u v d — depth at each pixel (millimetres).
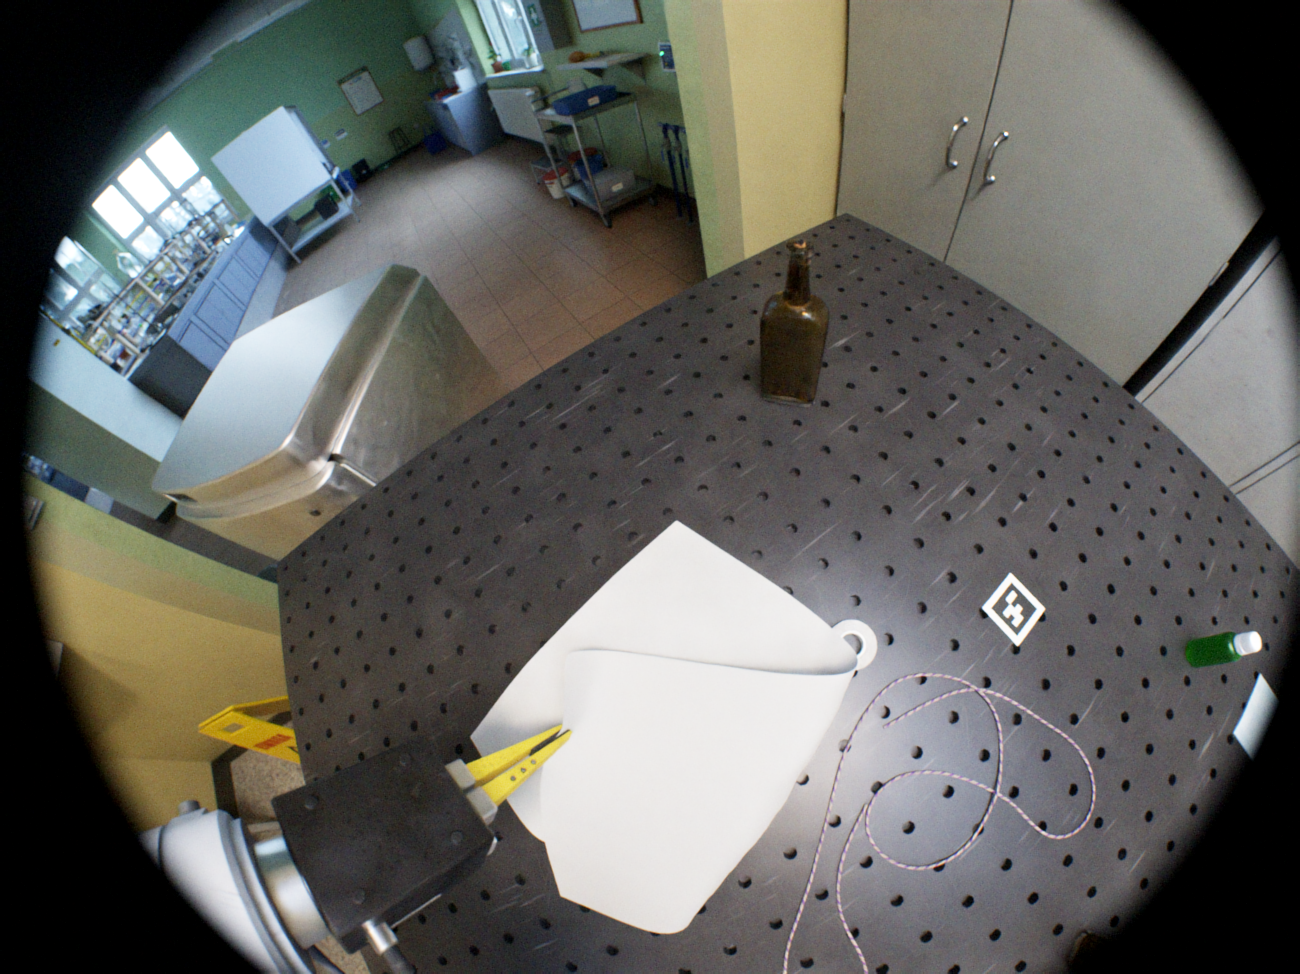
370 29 4297
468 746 369
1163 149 317
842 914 239
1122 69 293
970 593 363
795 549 424
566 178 2927
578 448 548
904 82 623
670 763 246
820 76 715
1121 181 409
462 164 4526
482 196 3510
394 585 484
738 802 232
